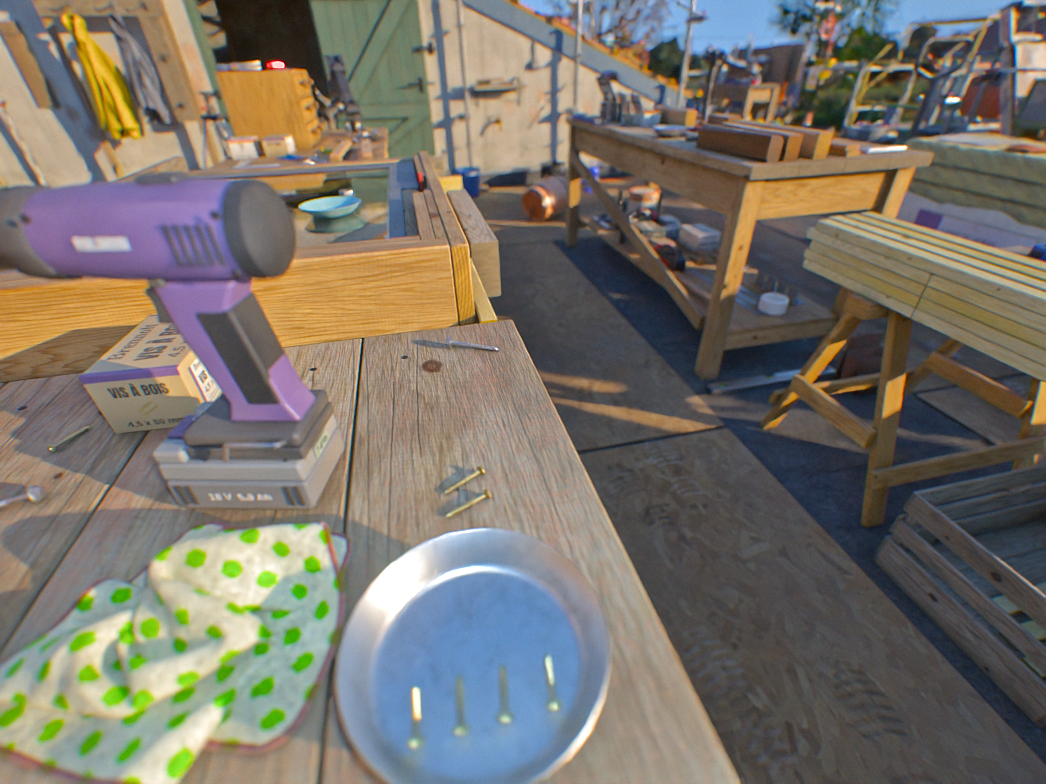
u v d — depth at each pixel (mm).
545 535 370
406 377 565
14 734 265
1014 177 2308
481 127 5107
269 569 317
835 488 1529
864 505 1386
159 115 4249
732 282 1817
